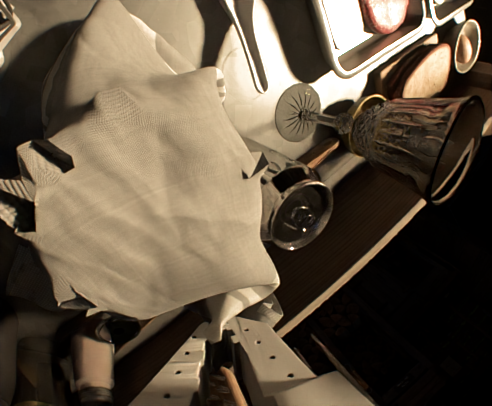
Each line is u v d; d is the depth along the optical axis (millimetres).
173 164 64
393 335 1593
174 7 161
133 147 57
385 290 2138
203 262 79
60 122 56
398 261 2549
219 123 69
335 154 321
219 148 69
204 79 74
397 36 248
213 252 79
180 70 171
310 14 212
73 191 54
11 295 186
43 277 201
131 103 54
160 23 163
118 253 67
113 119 53
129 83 66
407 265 2565
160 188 65
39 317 221
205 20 176
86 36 79
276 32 207
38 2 111
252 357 69
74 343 221
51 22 125
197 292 84
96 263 65
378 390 1961
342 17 212
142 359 306
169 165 63
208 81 74
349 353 2027
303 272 292
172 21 166
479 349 1649
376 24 231
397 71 278
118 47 86
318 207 162
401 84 271
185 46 179
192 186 69
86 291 68
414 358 1446
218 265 80
